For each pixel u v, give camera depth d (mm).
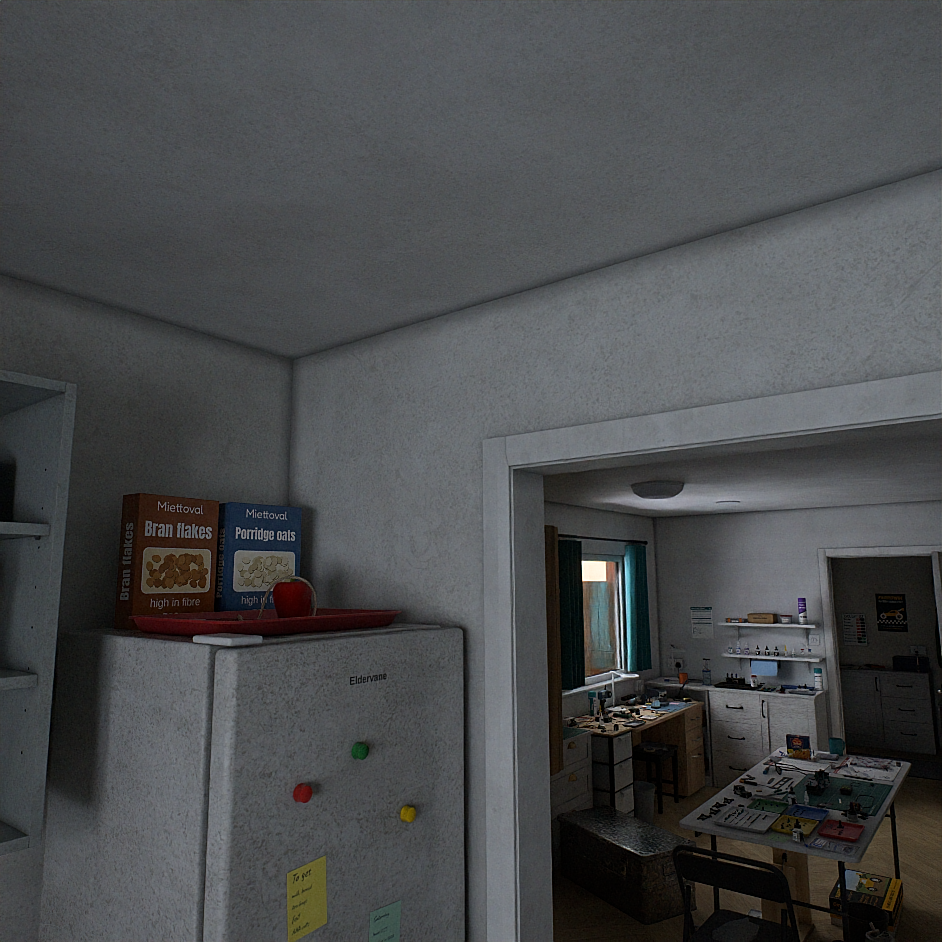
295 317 1646
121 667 1211
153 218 1188
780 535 6512
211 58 822
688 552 7020
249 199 1131
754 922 2862
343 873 1142
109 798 1185
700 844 4890
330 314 1629
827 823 3138
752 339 1197
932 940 3549
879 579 8056
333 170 1053
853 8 753
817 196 1132
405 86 873
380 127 953
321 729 1137
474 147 999
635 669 6286
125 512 1437
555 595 1780
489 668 1427
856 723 7662
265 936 1018
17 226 1208
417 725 1314
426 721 1334
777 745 5930
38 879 1340
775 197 1135
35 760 1067
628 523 6804
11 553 1214
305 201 1139
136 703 1167
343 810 1155
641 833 4150
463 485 1541
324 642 1166
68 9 747
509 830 1358
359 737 1199
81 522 1473
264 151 1004
